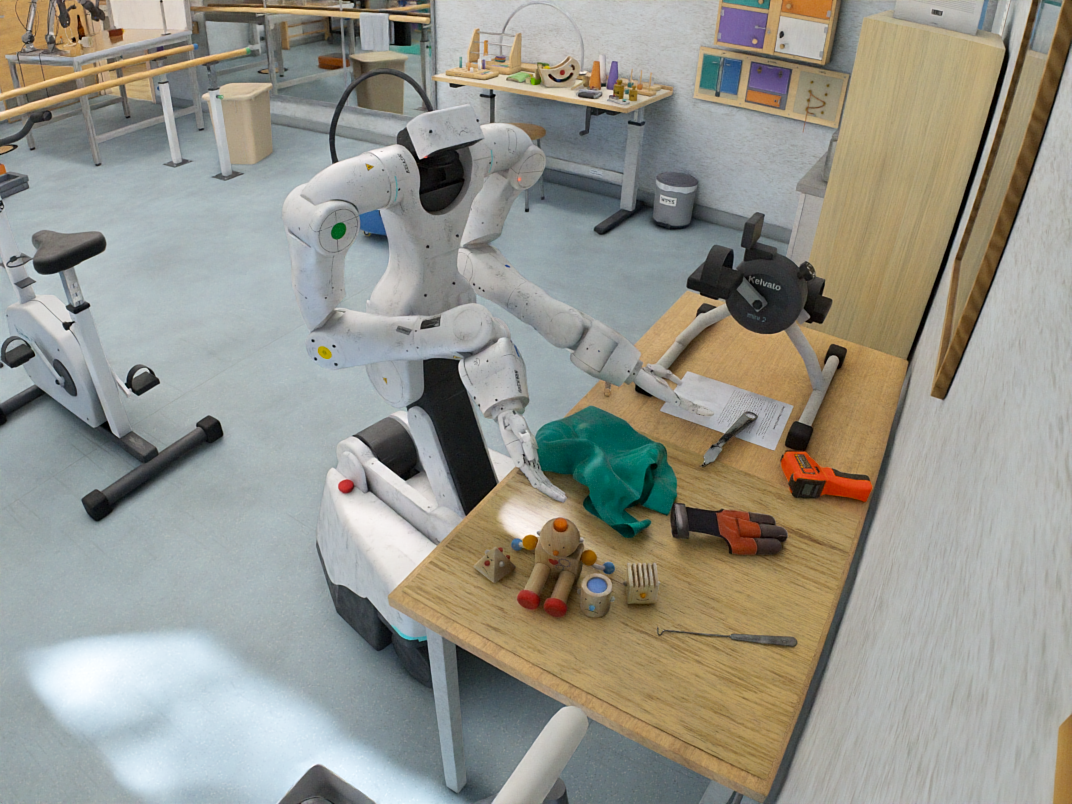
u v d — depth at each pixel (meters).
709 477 1.328
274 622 1.871
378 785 1.521
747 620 1.061
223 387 2.744
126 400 2.644
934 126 1.558
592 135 4.489
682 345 1.654
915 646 0.471
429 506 1.652
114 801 1.406
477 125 1.203
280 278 3.520
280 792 1.483
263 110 4.970
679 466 1.350
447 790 1.523
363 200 1.135
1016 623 0.281
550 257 3.824
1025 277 0.550
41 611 1.812
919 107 1.555
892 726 0.430
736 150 4.051
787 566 1.152
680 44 3.897
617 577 1.125
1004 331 0.576
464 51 4.647
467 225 1.506
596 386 1.559
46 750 1.478
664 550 1.175
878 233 1.762
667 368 1.592
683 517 1.174
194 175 4.818
